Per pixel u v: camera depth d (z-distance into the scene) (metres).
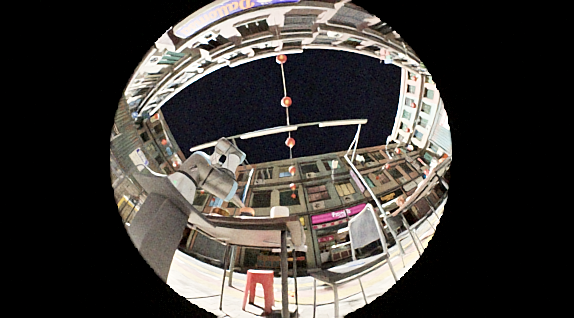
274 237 0.532
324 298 0.507
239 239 0.629
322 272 0.401
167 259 0.089
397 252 0.959
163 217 0.128
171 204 0.161
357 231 0.617
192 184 0.251
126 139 0.968
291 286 1.182
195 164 0.287
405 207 0.585
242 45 3.957
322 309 0.300
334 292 0.191
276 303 0.512
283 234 0.363
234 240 0.680
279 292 0.876
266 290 0.515
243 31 2.845
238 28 2.494
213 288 0.607
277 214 0.448
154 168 1.892
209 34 1.933
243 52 5.125
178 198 0.149
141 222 0.083
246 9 1.263
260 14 1.779
